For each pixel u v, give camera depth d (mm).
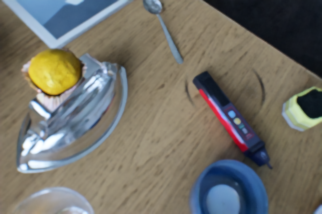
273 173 373
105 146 354
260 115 411
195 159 365
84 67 287
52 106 280
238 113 383
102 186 332
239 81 434
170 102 398
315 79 460
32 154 312
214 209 315
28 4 424
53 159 325
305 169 383
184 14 480
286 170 378
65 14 427
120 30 443
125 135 365
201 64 437
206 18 484
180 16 477
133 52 427
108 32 437
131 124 373
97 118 332
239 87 428
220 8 1514
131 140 363
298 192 367
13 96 365
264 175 370
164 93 403
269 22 1524
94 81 347
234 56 455
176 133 378
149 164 353
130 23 452
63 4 435
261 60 460
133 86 400
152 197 335
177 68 426
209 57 446
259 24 1505
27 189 318
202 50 450
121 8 464
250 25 1491
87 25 424
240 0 1568
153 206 331
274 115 415
